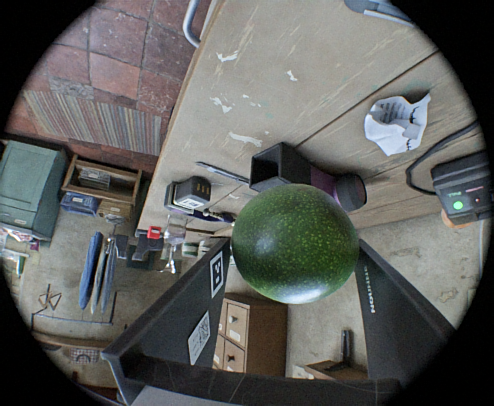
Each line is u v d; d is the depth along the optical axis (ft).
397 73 0.504
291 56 0.502
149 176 8.219
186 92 0.637
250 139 0.844
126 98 4.396
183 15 2.770
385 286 0.208
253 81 0.585
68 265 6.826
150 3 2.575
